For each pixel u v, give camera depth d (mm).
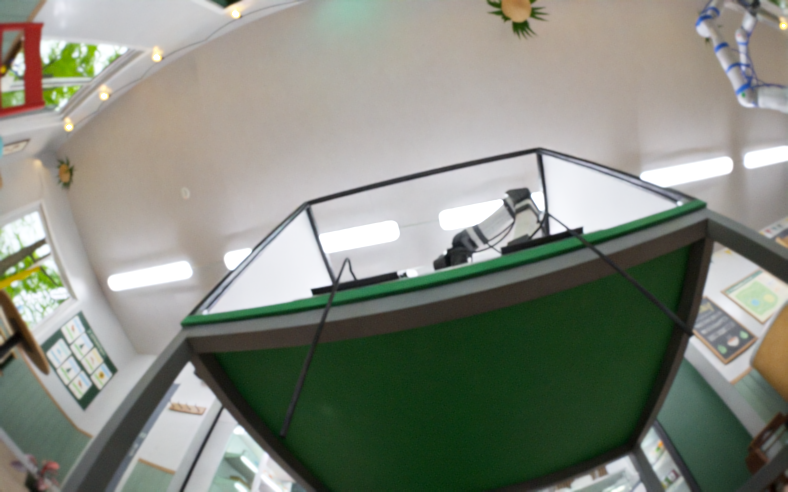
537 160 1592
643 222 534
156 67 1813
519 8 1593
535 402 689
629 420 781
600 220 1101
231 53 1901
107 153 2085
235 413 639
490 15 1864
